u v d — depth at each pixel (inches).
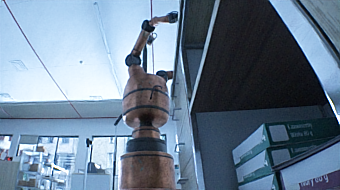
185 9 28.81
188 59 34.79
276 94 25.03
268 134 15.38
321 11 4.44
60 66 226.29
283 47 17.29
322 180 8.40
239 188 20.27
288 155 14.73
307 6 4.96
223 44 16.78
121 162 48.07
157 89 57.85
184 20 30.60
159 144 51.20
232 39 16.30
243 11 13.82
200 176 23.11
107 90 278.73
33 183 182.48
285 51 17.78
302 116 29.33
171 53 224.25
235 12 13.90
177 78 42.25
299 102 27.79
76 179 147.33
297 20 5.43
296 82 22.77
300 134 15.55
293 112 29.69
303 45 5.30
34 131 324.52
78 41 196.24
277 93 24.82
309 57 5.08
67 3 156.33
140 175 43.71
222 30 15.41
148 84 57.76
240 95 24.55
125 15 175.50
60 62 220.29
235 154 21.67
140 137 50.85
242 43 16.75
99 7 164.83
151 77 59.84
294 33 5.67
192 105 25.93
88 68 234.75
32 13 158.14
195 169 23.88
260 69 20.12
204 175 24.11
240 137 27.12
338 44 4.01
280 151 14.93
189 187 29.40
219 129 27.72
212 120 28.46
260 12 13.89
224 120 28.53
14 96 272.85
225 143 26.58
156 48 215.84
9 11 146.29
